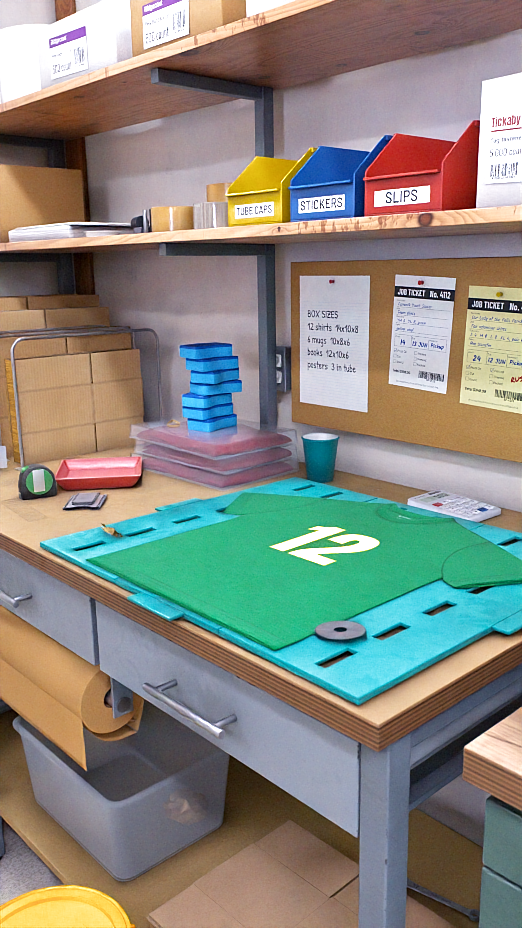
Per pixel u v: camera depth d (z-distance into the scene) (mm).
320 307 1748
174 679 1144
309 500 1548
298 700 904
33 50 1925
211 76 1622
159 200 2178
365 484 1712
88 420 2028
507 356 1438
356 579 1151
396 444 1722
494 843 797
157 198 2183
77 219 2273
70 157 2436
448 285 1502
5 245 2065
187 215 1591
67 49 1744
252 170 1471
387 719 827
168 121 2092
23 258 2365
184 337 2203
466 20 1283
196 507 1527
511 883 793
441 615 1040
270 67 1558
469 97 1458
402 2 1188
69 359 1964
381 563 1211
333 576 1164
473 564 1201
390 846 889
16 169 2139
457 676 910
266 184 1499
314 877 1501
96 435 2051
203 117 1990
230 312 2044
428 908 1533
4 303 2172
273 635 983
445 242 1546
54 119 2058
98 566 1228
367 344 1670
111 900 1396
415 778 993
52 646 1506
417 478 1696
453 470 1625
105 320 2258
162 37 1517
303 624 1013
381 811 879
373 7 1208
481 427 1504
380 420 1680
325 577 1161
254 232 1383
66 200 2242
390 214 1193
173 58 1479
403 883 920
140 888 1594
